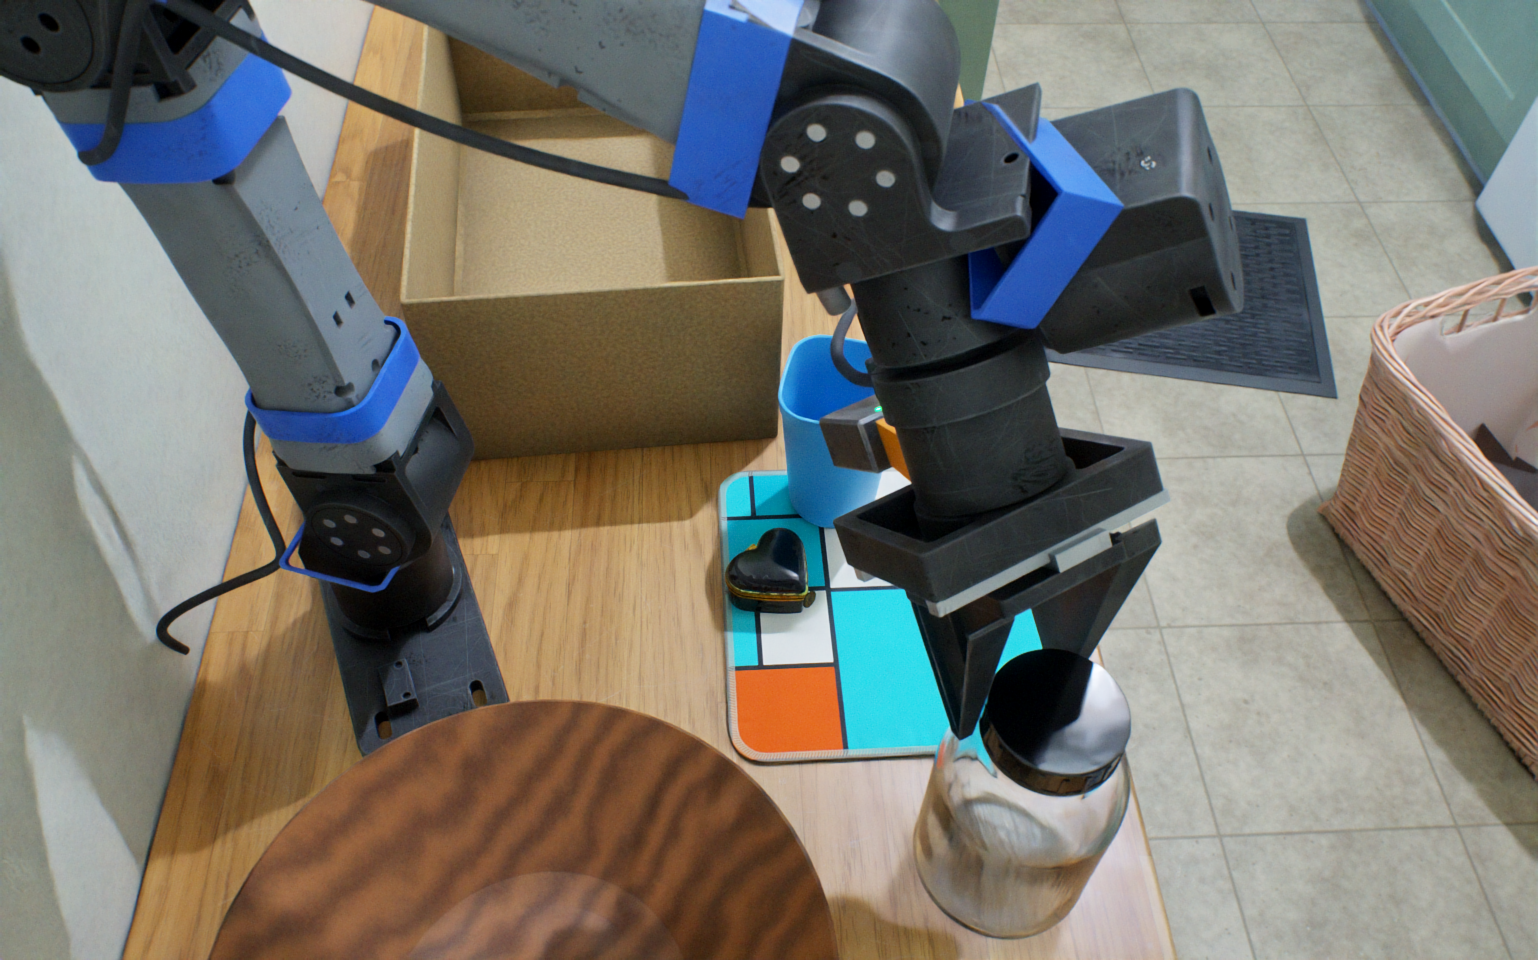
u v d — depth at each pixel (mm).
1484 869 1561
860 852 607
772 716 648
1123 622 1774
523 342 682
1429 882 1549
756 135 371
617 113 384
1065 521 439
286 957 519
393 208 895
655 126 379
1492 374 1796
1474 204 2384
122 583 582
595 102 385
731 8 348
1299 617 1788
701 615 689
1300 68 2654
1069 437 487
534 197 901
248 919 513
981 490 436
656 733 568
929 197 377
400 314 829
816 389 706
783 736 641
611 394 721
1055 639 519
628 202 900
